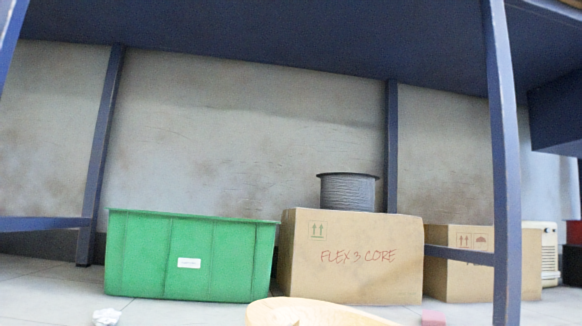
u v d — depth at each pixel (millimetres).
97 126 1036
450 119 1335
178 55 1195
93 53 1145
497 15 693
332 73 1281
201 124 1167
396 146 1193
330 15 884
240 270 755
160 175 1115
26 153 1051
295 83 1249
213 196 1132
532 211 1333
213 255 748
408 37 955
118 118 1123
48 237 1021
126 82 1148
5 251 988
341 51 1074
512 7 758
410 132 1294
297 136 1216
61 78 1111
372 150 1255
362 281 816
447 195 1276
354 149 1243
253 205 1149
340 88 1276
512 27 838
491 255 647
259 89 1223
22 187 1031
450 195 1278
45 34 1041
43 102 1088
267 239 776
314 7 854
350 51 1069
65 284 737
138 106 1141
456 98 1358
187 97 1174
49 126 1079
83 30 1017
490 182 1319
